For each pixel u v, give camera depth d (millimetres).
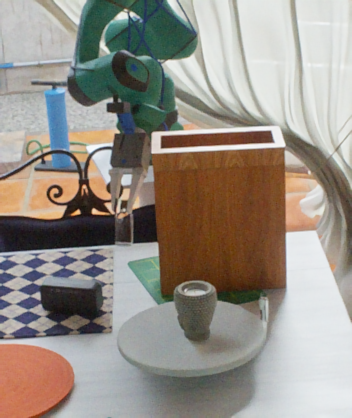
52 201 2811
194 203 2372
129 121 2532
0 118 6245
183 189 2360
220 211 2380
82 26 2650
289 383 2096
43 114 6261
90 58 2648
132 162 2533
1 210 5020
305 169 4379
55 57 6664
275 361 2174
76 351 2253
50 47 6639
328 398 2039
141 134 2561
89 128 5964
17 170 2793
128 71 2541
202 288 2135
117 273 2572
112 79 2541
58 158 5396
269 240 2407
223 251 2415
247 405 2036
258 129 2433
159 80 2639
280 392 2069
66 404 2072
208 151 2329
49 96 5279
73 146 5754
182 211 2379
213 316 2132
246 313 2229
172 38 2942
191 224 2390
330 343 2224
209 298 2098
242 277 2438
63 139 5366
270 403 2037
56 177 5359
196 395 2078
